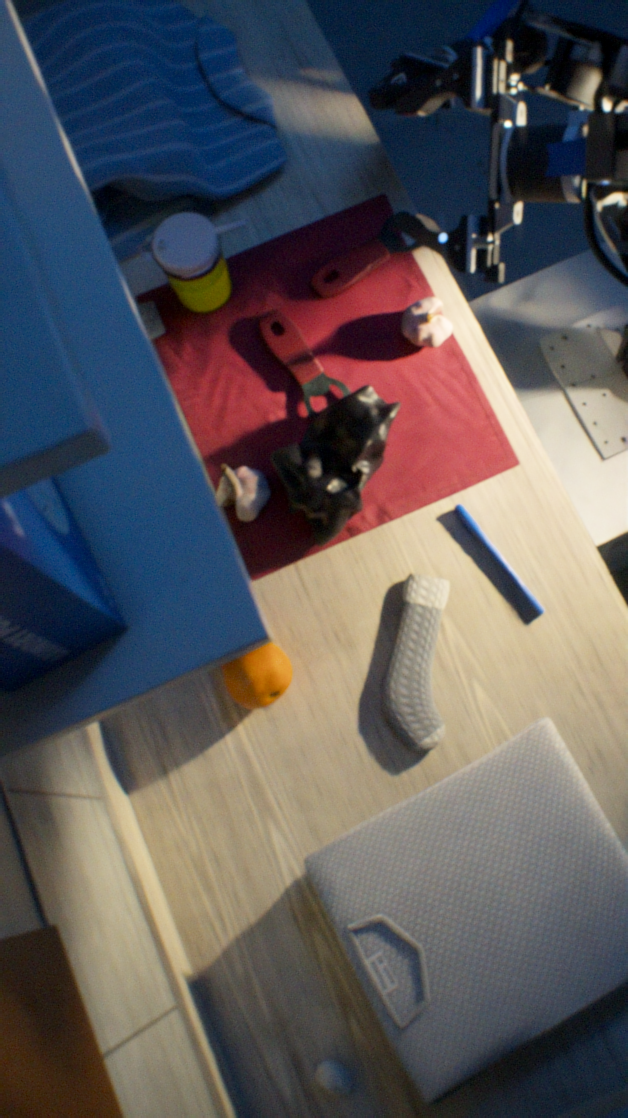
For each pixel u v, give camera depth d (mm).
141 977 900
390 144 2371
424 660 1105
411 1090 991
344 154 1312
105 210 1230
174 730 1096
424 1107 987
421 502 1171
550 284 1732
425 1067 933
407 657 1105
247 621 627
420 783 1079
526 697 1105
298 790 1077
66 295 694
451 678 1112
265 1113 985
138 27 1286
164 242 1136
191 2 1386
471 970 957
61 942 737
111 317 689
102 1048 750
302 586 1143
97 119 1223
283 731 1095
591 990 953
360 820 1068
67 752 975
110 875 941
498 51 784
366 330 1236
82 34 1252
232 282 1256
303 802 1073
